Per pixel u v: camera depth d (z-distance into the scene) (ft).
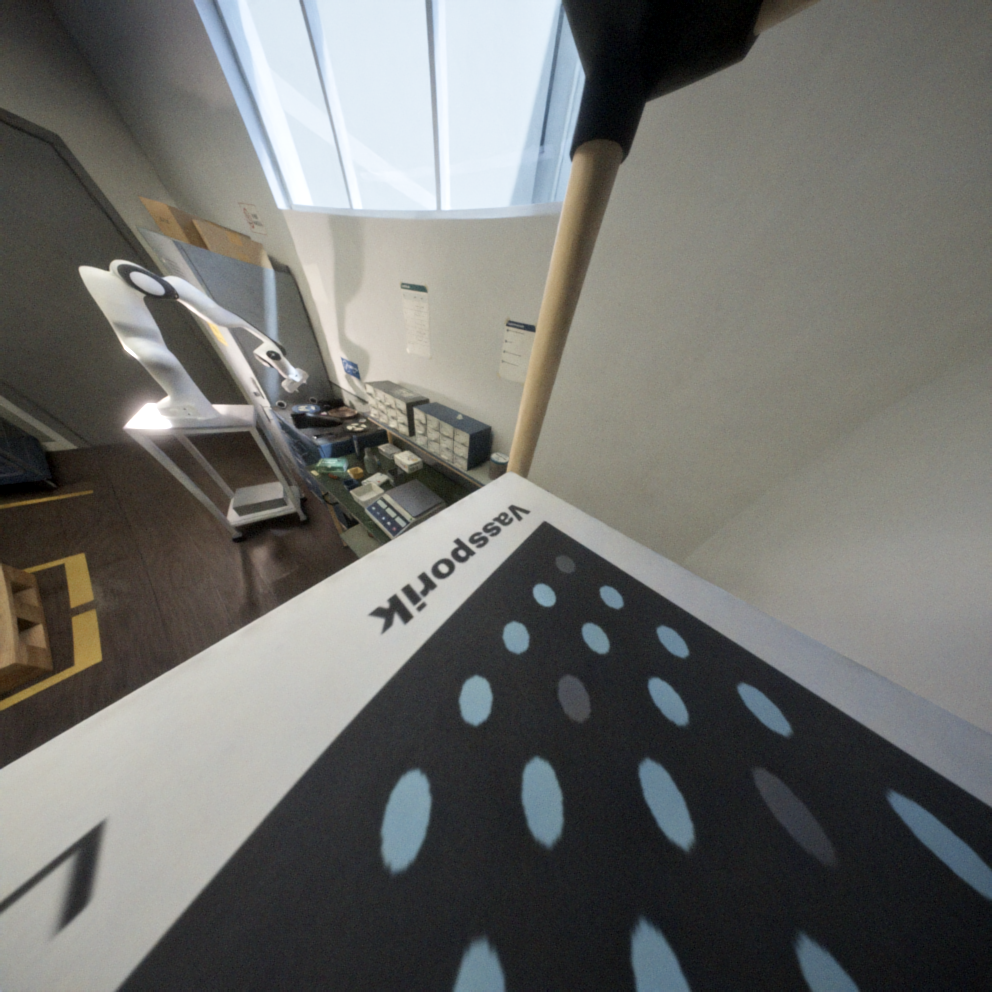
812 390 1.904
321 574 5.980
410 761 0.227
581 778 0.235
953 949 0.232
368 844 0.201
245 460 9.175
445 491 4.927
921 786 0.292
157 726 0.238
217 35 4.388
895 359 1.726
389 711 0.248
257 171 5.009
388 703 0.253
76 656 4.675
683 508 2.688
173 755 0.227
